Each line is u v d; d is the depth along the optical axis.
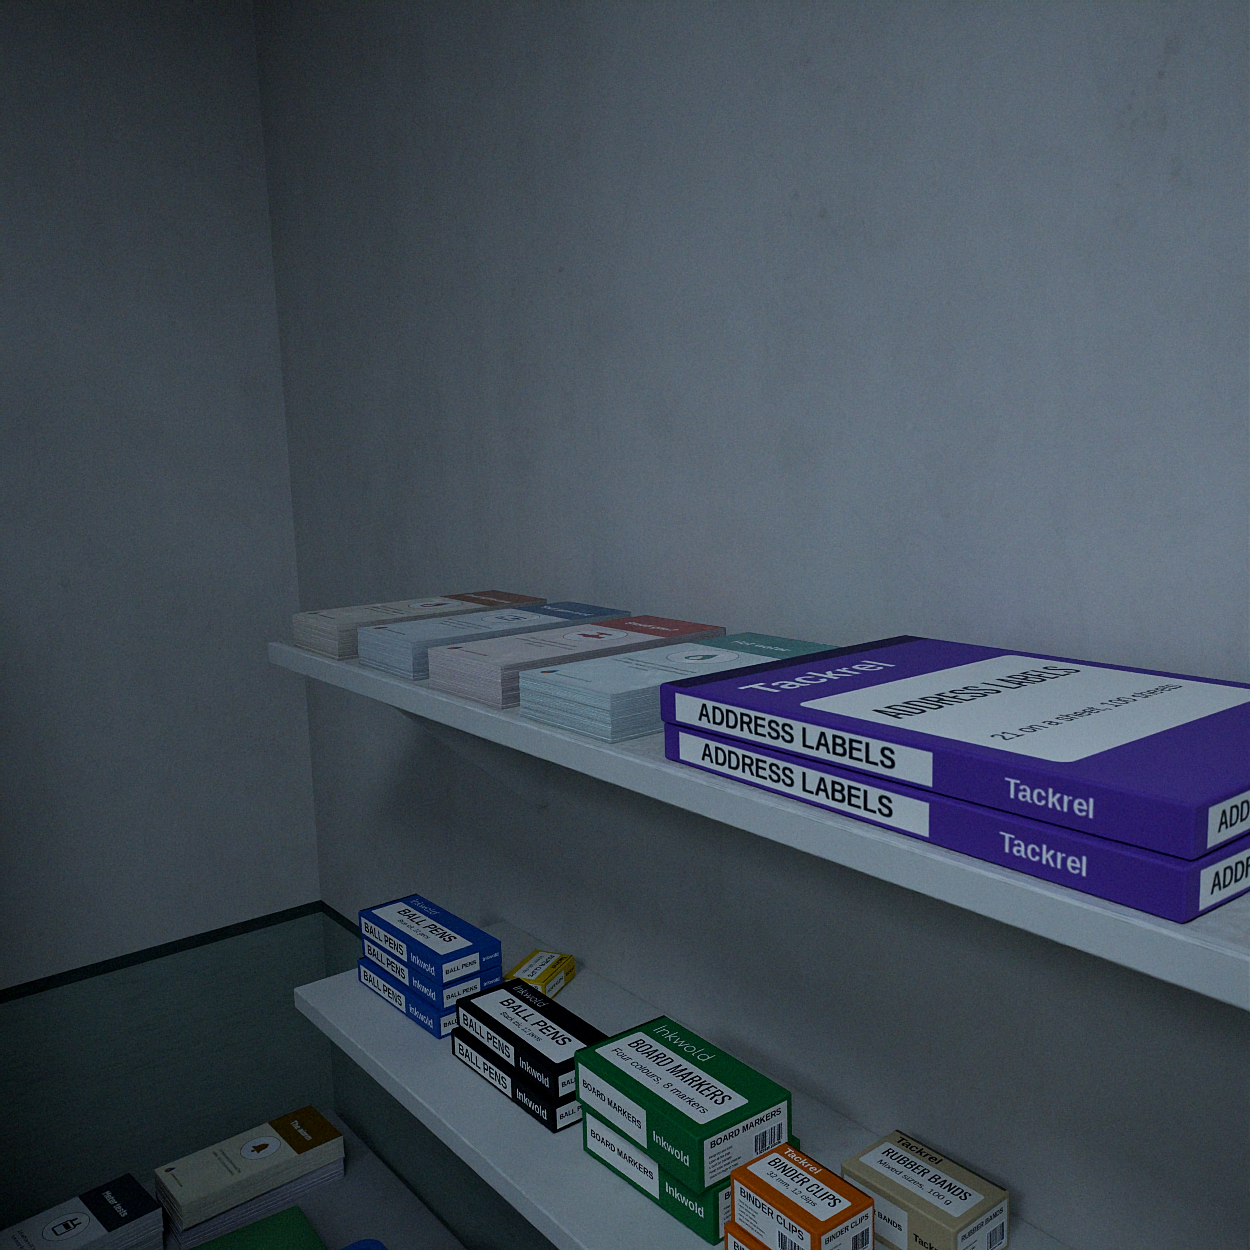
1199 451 0.637
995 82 0.706
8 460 1.406
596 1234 0.785
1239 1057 0.661
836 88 0.800
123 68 1.438
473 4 1.129
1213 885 0.439
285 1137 1.564
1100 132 0.659
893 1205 0.755
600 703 0.704
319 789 1.668
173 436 1.517
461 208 1.189
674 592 0.998
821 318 0.834
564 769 1.164
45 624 1.449
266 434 1.591
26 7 1.370
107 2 1.420
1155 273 0.644
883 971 0.862
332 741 1.612
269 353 1.582
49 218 1.406
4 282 1.384
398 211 1.291
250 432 1.577
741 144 0.875
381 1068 1.002
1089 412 0.683
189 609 1.553
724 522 0.938
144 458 1.498
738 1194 0.729
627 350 1.008
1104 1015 0.723
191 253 1.507
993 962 0.784
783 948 0.944
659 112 0.941
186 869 1.588
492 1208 1.398
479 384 1.203
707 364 0.932
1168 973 0.428
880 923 0.858
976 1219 0.735
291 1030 1.708
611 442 1.041
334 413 1.481
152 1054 1.588
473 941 1.070
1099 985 0.724
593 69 0.999
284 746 1.654
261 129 1.545
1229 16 0.601
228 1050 1.653
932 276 0.757
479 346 1.194
